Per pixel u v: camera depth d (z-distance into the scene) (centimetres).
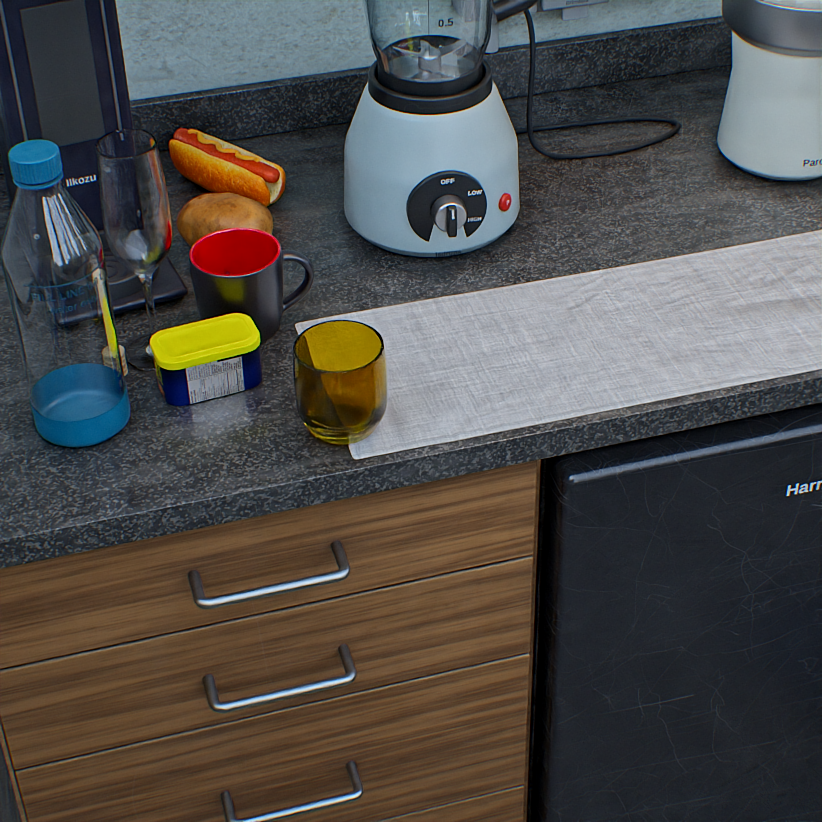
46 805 146.0
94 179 151.9
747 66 160.8
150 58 170.0
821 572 154.7
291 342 144.6
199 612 137.1
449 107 147.6
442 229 150.3
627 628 151.4
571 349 142.6
